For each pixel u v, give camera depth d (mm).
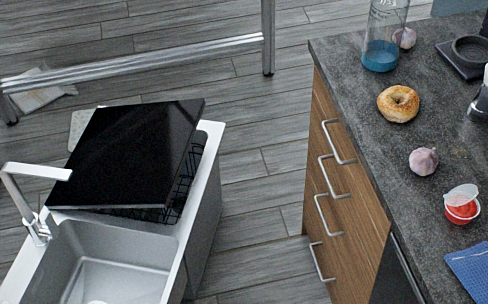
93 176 1676
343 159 1376
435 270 985
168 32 2900
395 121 1210
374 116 1229
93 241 1719
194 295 1910
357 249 1403
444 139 1180
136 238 1647
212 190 1955
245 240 2084
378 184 1110
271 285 1963
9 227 2154
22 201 1466
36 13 3044
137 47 2830
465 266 971
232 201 2200
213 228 2064
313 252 1743
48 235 1541
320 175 1630
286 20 2934
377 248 1250
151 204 1526
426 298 977
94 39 2882
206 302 1929
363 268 1383
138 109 1834
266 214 2155
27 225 1511
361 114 1234
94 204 1592
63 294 1718
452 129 1197
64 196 1656
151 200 1532
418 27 1424
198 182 1718
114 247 1718
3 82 2362
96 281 1749
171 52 2456
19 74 2726
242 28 2902
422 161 1096
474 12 1457
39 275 1563
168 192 1532
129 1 3088
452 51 1318
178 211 2068
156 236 1612
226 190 2235
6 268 2040
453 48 1315
